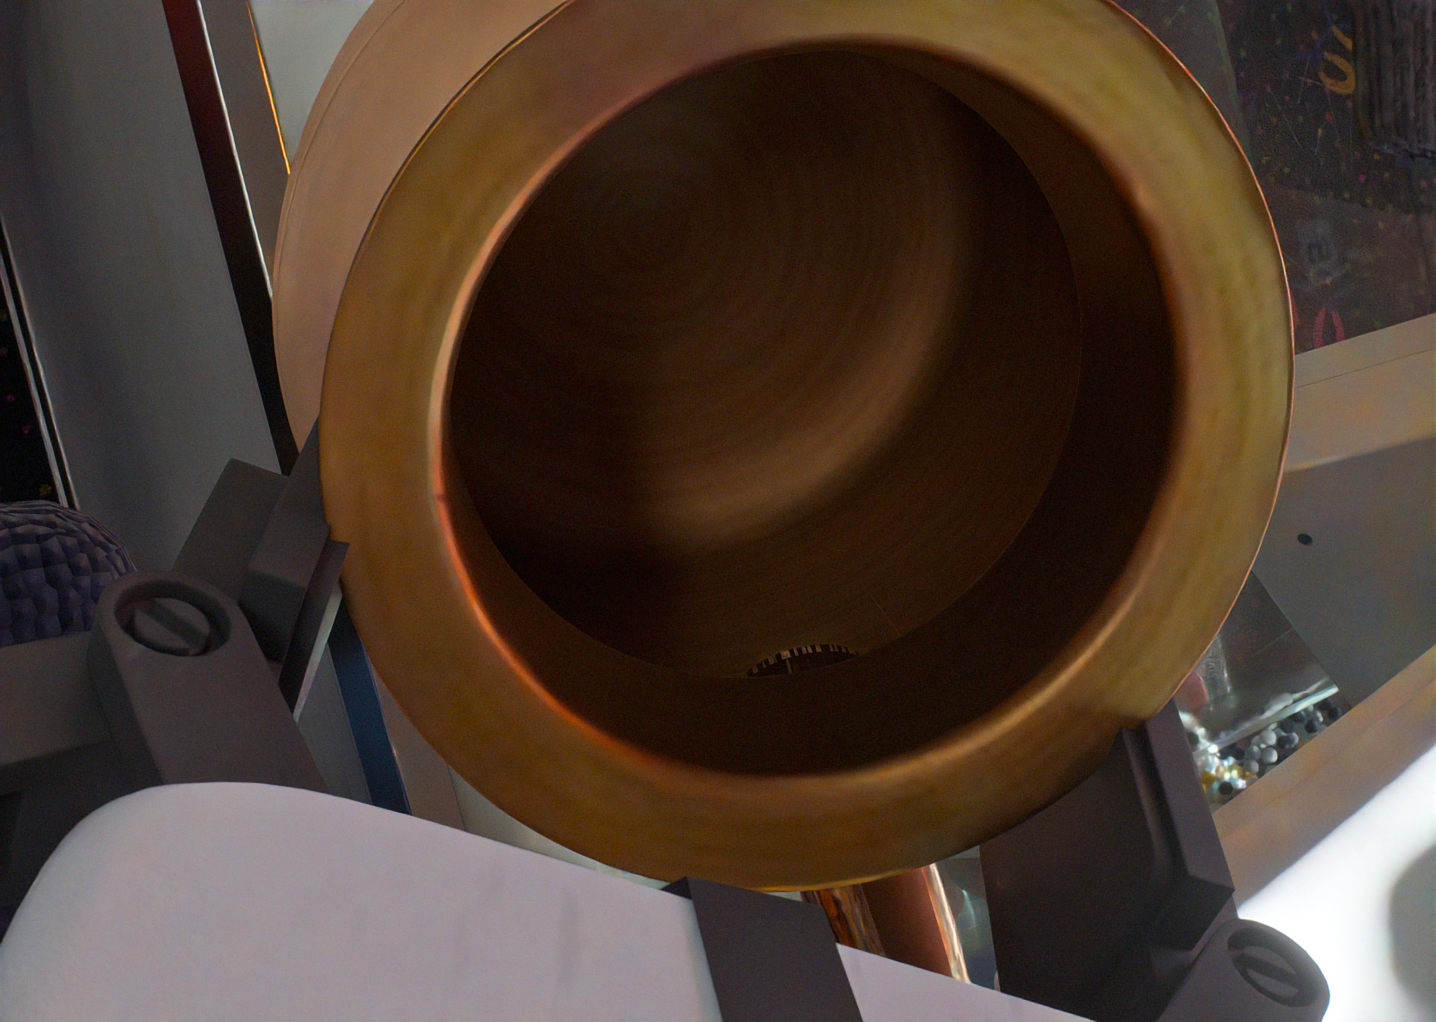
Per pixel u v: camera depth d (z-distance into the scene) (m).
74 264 0.804
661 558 0.261
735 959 0.116
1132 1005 0.157
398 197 0.142
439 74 0.173
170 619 0.138
